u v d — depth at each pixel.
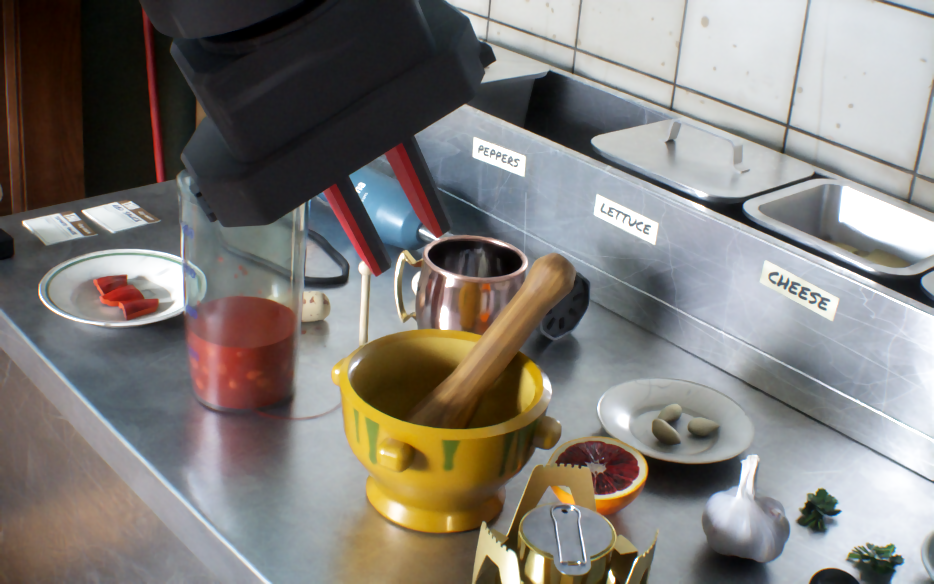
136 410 0.914
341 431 0.917
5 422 1.188
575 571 0.697
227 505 0.818
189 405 0.928
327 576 0.761
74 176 2.906
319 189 0.451
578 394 0.998
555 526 0.733
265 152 0.436
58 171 2.871
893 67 1.117
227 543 0.782
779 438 0.959
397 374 0.870
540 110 1.430
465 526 0.813
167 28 0.407
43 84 2.763
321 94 0.436
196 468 0.854
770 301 1.000
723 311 1.040
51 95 2.787
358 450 0.793
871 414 0.946
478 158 1.236
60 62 2.773
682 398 0.984
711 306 1.049
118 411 0.910
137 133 3.123
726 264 1.028
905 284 0.966
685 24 1.292
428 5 0.478
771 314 1.002
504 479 0.792
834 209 1.126
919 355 0.902
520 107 1.383
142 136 3.136
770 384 1.018
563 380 1.017
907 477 0.918
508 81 1.333
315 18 0.413
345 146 0.447
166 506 0.842
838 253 0.968
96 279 1.072
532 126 1.446
